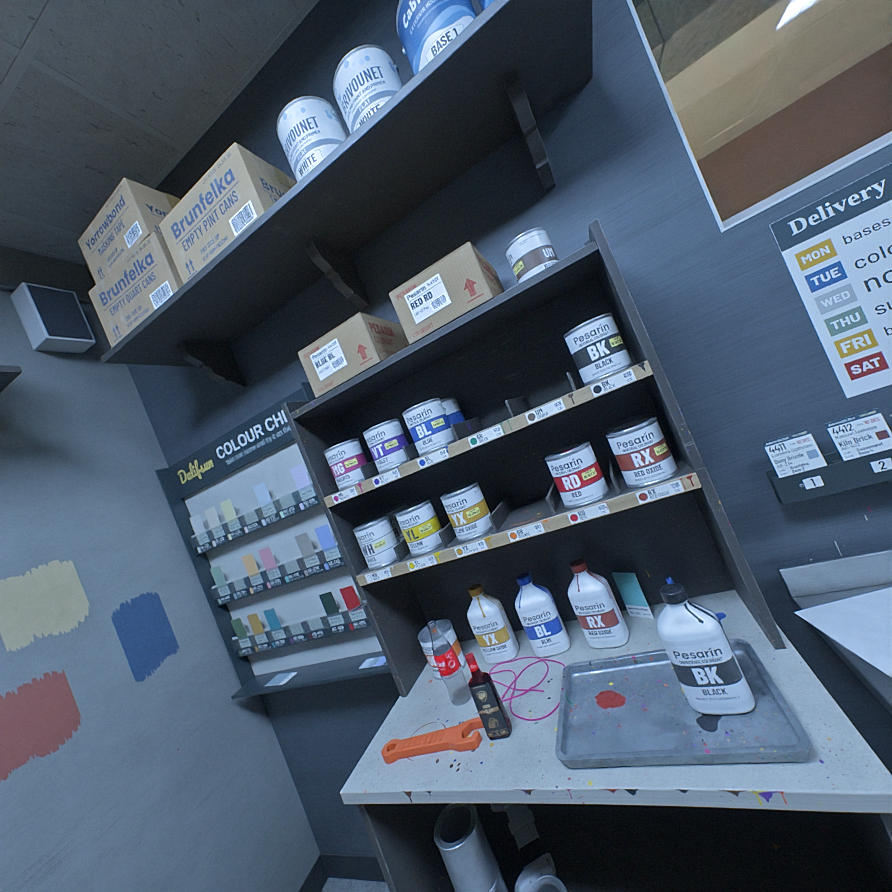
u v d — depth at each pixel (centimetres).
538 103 98.3
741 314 92.8
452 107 88.5
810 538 93.7
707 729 66.2
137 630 145.6
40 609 127.1
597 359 82.0
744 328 93.0
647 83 93.9
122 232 122.1
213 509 162.0
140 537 157.2
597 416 104.6
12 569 125.3
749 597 78.5
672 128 93.2
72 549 138.6
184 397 166.8
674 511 100.8
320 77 124.4
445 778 78.6
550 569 114.8
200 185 107.2
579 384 104.4
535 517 94.3
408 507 113.6
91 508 147.3
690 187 93.3
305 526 149.7
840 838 82.3
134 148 140.3
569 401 84.1
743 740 62.4
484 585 123.3
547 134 102.9
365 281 128.0
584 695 84.0
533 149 94.0
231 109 138.4
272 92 131.5
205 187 106.6
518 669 102.5
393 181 103.2
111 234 124.4
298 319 139.7
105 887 118.9
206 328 134.5
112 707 132.9
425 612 132.7
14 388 142.0
